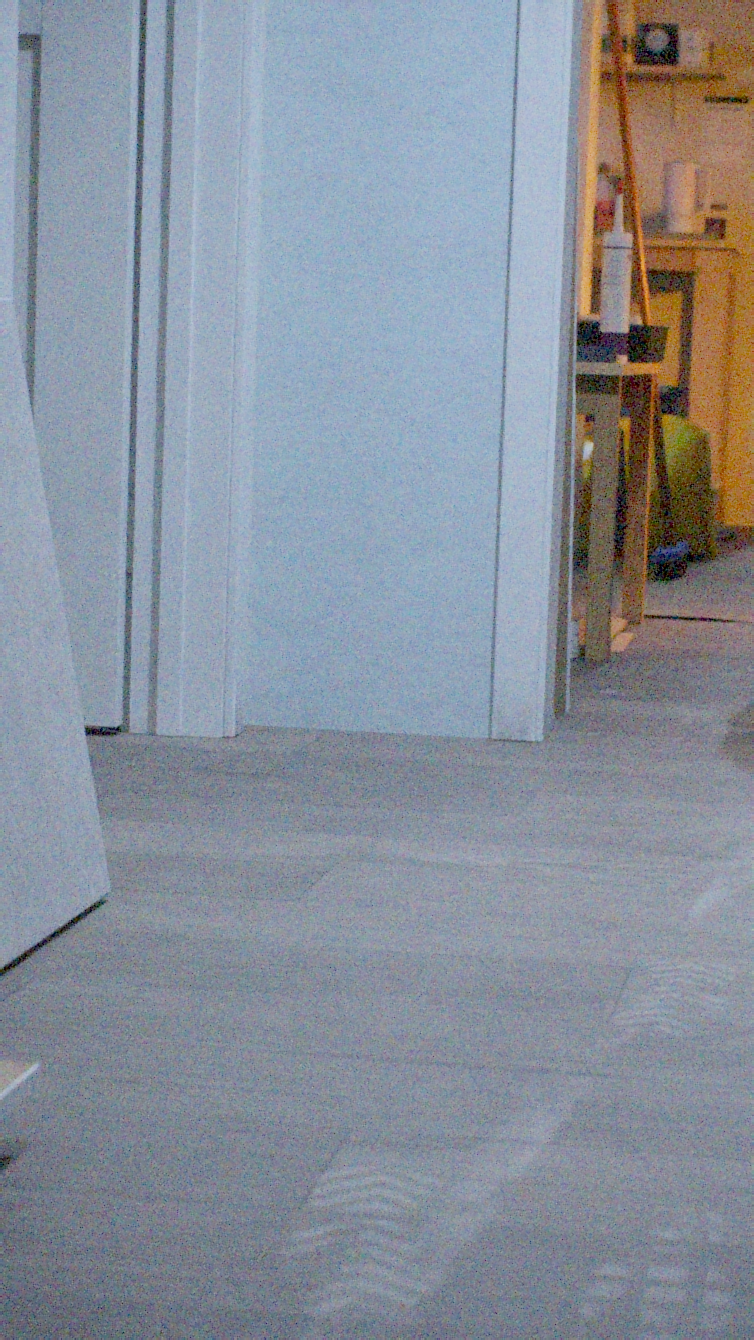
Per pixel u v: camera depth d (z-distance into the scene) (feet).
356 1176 5.711
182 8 11.498
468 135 11.849
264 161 12.004
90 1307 4.892
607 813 10.266
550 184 11.768
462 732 12.118
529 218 11.797
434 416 11.996
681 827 10.021
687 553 22.759
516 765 11.358
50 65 11.498
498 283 11.893
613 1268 5.197
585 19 20.586
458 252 11.907
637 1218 5.500
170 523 11.730
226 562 11.745
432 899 8.572
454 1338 4.802
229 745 11.633
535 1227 5.422
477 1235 5.361
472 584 12.044
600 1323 4.901
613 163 27.103
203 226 11.611
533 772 11.188
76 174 11.531
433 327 11.958
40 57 11.526
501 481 11.936
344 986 7.381
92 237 11.550
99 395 11.616
